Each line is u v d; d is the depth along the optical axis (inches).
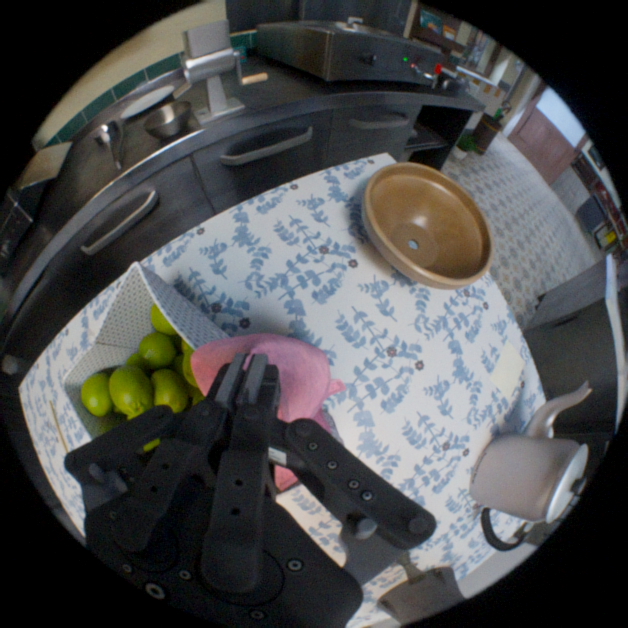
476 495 13.12
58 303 18.74
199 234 19.51
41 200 13.72
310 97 17.16
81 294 21.40
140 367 12.44
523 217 62.59
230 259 18.96
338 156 28.58
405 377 17.11
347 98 18.60
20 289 10.98
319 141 24.50
